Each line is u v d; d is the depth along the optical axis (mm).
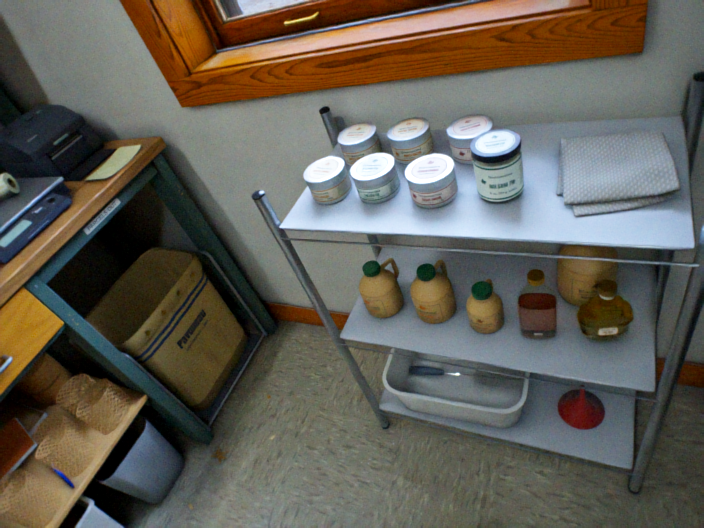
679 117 750
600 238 626
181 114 1270
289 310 1842
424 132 858
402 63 893
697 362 1200
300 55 983
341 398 1581
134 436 1670
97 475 1486
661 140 677
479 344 985
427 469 1326
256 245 1614
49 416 1317
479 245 1199
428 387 1349
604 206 661
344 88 1008
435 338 1031
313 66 975
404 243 1307
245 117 1186
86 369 1897
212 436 1622
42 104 1380
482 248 1203
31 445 1329
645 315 912
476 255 1168
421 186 751
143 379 1354
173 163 1451
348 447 1448
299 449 1494
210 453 1585
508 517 1176
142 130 1389
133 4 1034
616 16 698
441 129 950
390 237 1311
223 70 1082
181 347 1532
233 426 1635
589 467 1198
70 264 1809
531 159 792
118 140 1413
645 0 669
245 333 1851
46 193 1166
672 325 1140
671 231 598
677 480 1115
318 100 1059
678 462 1141
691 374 1219
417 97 956
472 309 968
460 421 1251
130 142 1365
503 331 989
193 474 1547
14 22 1254
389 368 1288
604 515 1113
